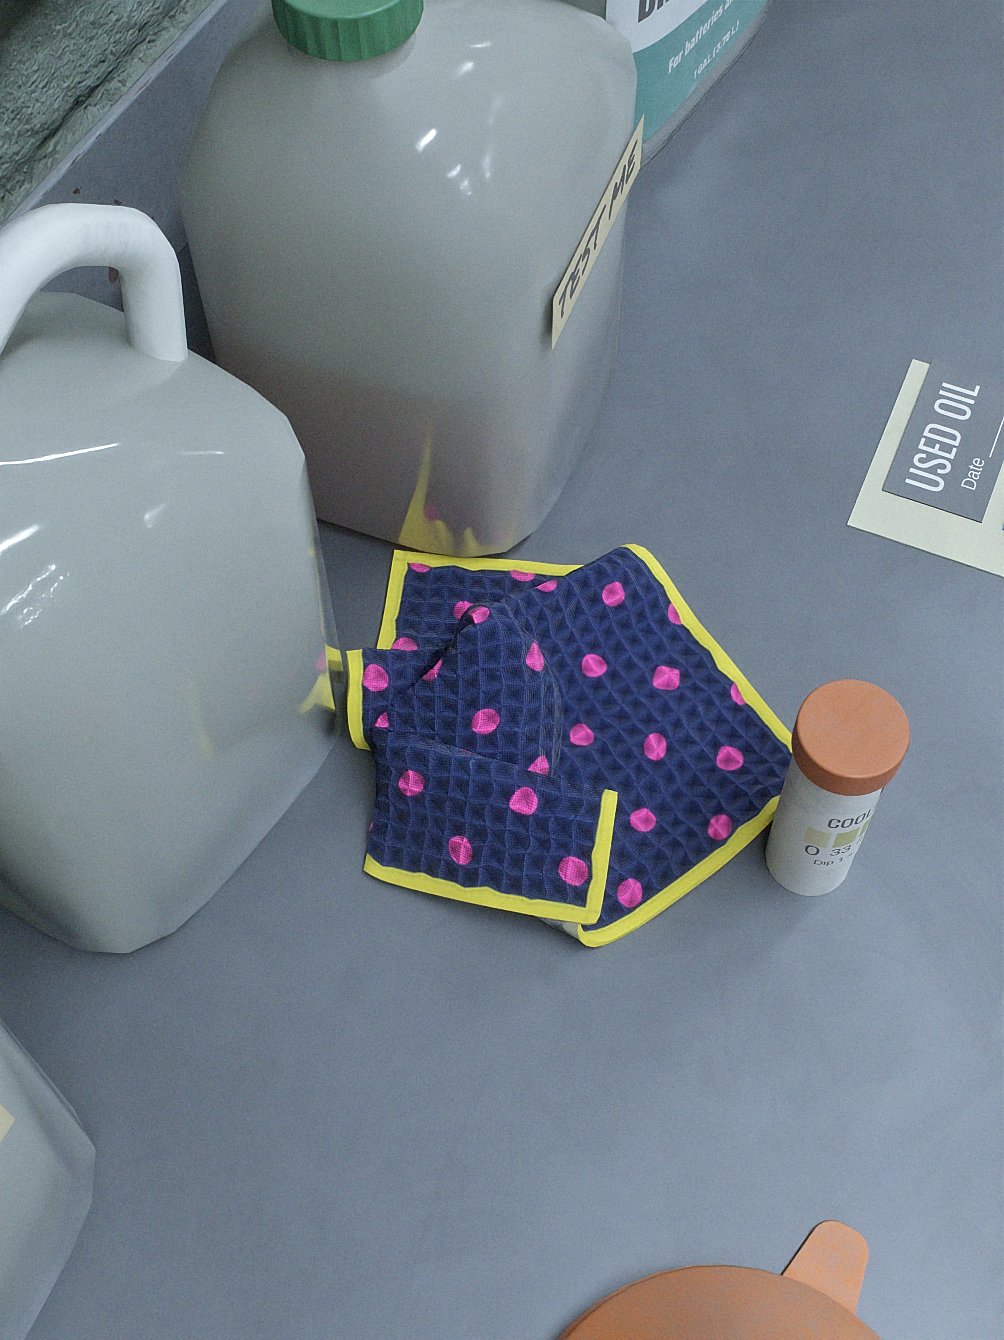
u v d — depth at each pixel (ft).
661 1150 2.021
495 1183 2.004
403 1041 2.090
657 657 2.340
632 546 2.373
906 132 2.849
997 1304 1.932
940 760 2.272
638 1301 1.857
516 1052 2.082
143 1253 1.969
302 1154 2.023
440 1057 2.079
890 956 2.138
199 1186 2.006
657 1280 1.884
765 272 2.699
